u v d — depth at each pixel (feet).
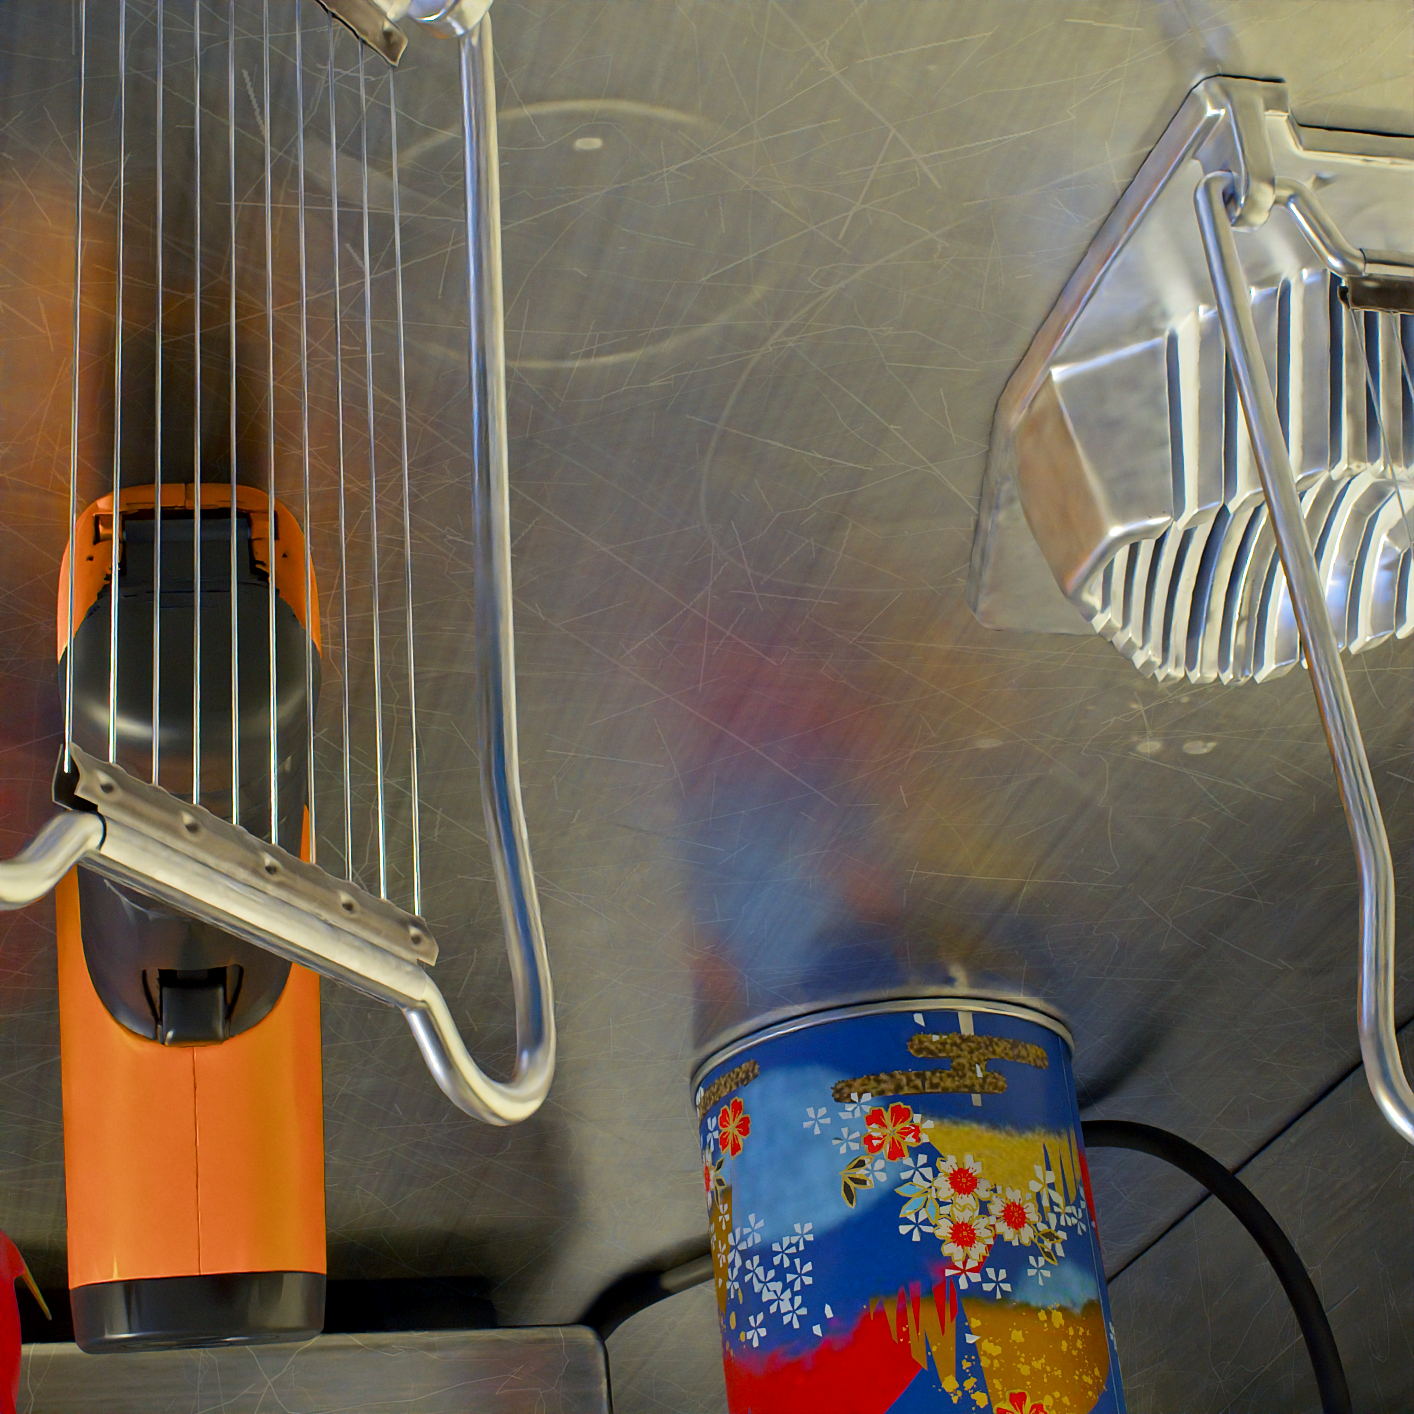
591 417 1.393
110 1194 1.573
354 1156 2.233
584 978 1.978
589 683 1.621
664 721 1.668
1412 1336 2.183
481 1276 2.519
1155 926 1.997
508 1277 2.529
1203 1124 2.360
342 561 0.909
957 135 1.236
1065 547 1.383
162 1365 2.402
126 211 1.226
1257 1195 2.427
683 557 1.513
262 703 1.278
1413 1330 2.182
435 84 1.176
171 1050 1.569
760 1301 2.033
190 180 1.212
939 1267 1.989
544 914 1.882
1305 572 1.126
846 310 1.338
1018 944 2.001
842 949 1.979
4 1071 2.020
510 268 1.286
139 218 1.231
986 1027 2.076
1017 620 1.576
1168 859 1.903
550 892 1.853
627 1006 2.028
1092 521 1.359
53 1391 2.374
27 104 1.162
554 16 1.148
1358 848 1.079
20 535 1.434
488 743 0.953
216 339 1.310
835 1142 2.034
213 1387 2.404
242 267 1.267
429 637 1.559
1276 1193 2.395
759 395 1.391
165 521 1.321
